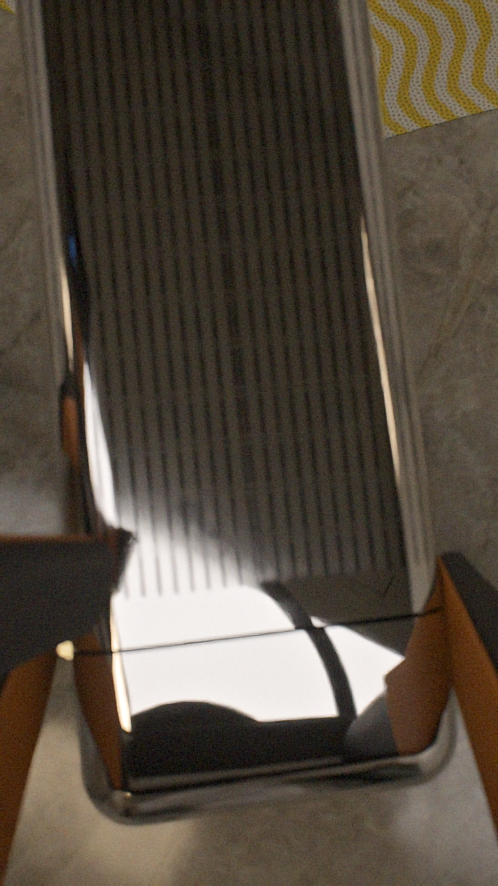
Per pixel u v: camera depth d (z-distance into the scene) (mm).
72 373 99
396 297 104
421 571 100
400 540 100
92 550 73
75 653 99
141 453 98
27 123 105
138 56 102
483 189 322
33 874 280
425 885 276
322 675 97
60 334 100
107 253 99
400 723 98
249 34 104
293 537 98
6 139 331
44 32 102
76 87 101
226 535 98
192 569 97
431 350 310
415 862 278
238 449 99
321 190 103
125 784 94
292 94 103
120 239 100
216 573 97
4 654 67
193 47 103
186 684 96
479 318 312
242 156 102
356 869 278
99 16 102
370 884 277
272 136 103
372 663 98
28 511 303
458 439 304
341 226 102
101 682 96
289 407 100
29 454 307
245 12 104
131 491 97
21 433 309
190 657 96
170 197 101
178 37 103
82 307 99
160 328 99
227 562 97
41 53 102
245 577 97
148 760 94
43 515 303
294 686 97
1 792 82
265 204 102
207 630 96
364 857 278
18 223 324
